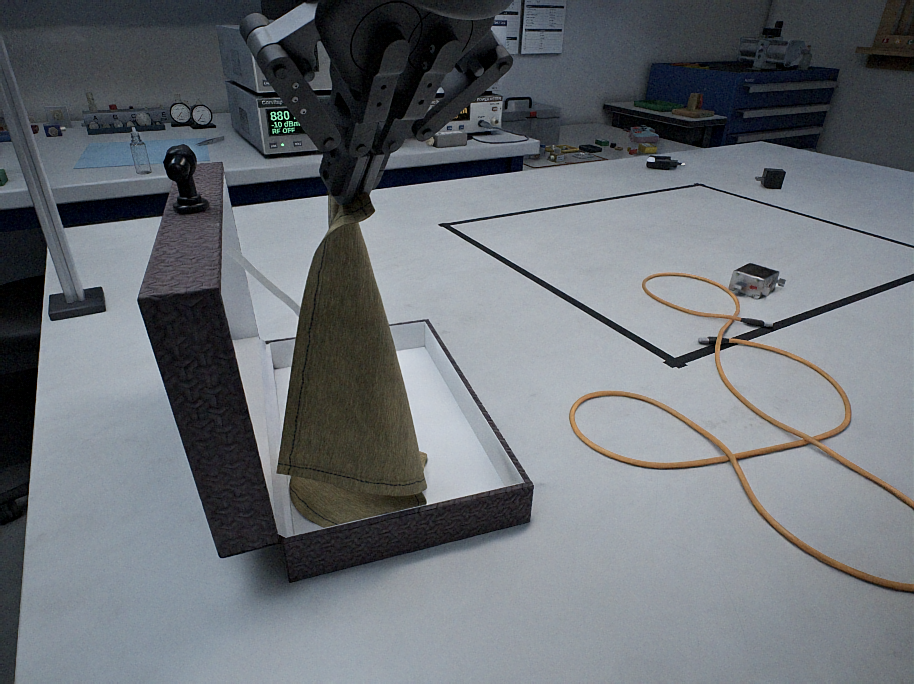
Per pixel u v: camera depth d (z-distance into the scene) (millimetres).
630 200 1230
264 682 341
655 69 2507
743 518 459
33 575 401
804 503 475
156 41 1671
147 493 470
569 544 434
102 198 1120
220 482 343
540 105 2103
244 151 1358
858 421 573
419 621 377
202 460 332
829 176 1452
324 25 215
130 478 484
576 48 2335
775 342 708
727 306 793
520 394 601
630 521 454
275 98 1240
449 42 240
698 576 411
